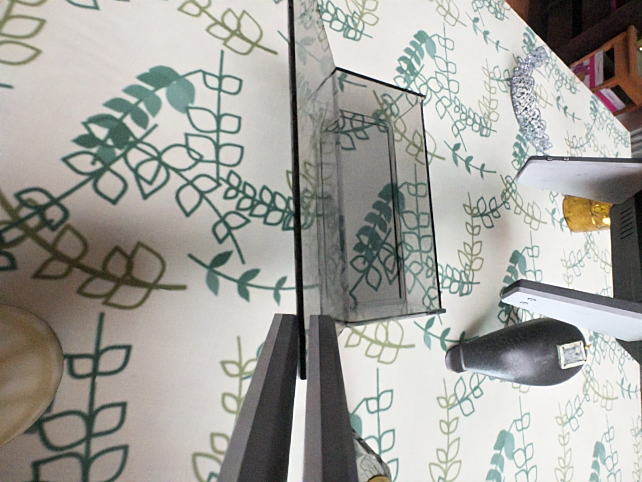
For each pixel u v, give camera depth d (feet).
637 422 1.369
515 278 1.089
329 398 0.171
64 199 0.517
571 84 1.540
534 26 6.679
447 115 1.036
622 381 1.357
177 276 0.582
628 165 0.463
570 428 1.119
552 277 1.205
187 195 0.611
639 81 4.959
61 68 0.541
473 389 0.912
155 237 0.574
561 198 1.328
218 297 0.611
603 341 1.326
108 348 0.517
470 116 1.097
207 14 0.683
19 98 0.508
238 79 0.697
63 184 0.520
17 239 0.483
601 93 5.516
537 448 1.015
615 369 1.342
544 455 1.027
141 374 0.534
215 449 0.571
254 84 0.714
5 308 0.454
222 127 0.663
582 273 1.323
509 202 1.137
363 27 0.907
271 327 0.260
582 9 5.681
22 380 0.427
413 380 0.812
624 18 5.092
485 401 0.929
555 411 1.091
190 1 0.669
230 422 0.590
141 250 0.560
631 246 0.482
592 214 1.216
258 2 0.750
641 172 0.461
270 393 0.173
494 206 1.090
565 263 1.267
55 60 0.539
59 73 0.539
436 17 1.084
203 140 0.640
